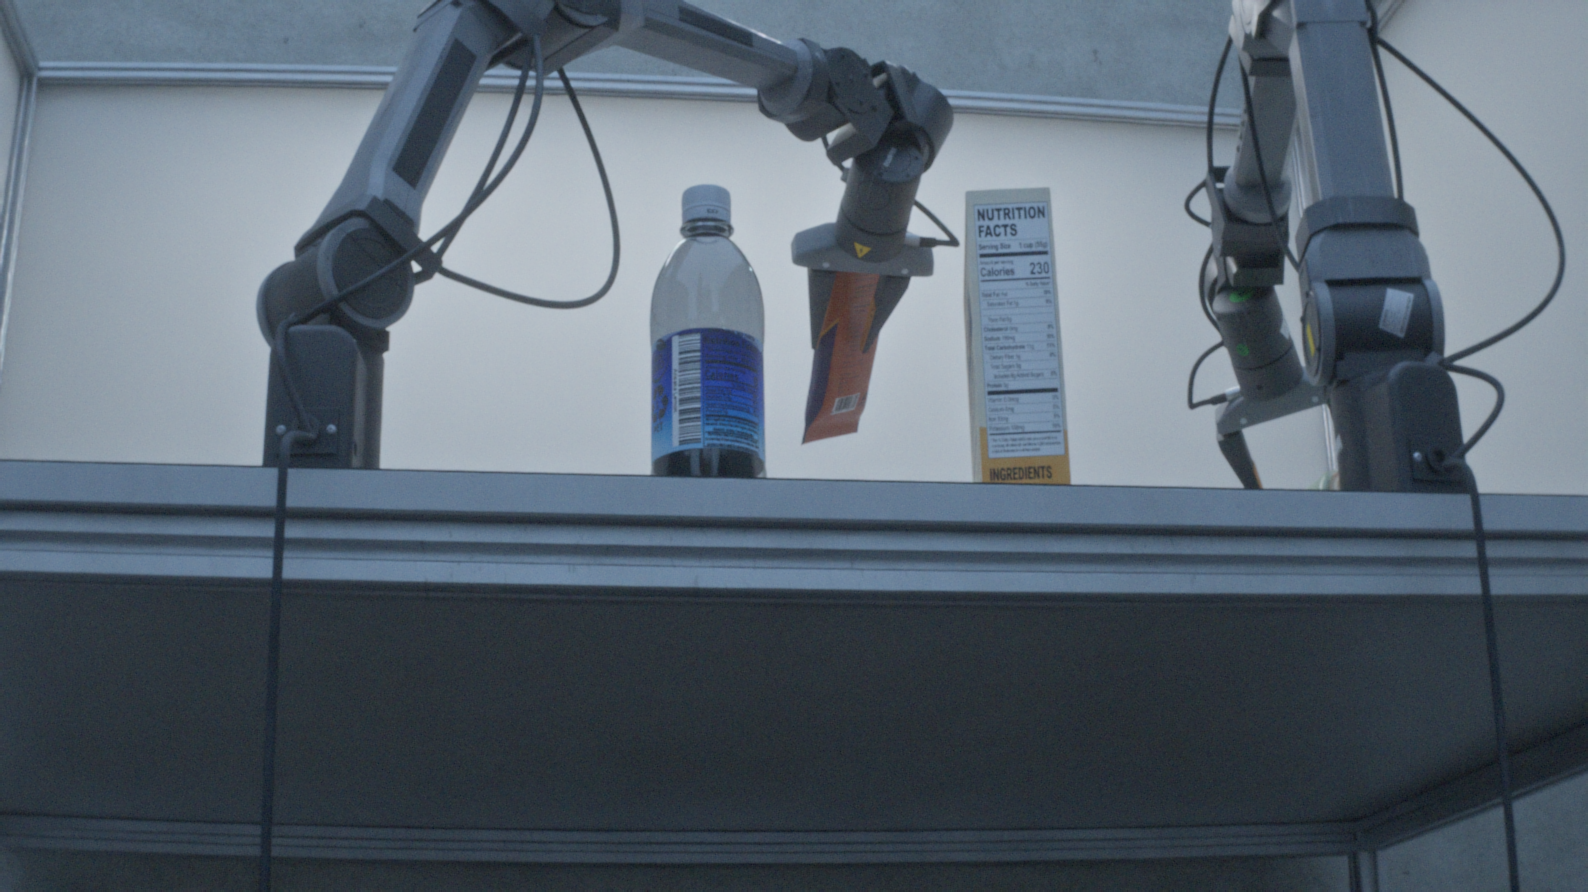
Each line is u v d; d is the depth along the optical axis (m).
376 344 1.107
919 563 1.072
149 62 2.406
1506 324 1.943
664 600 1.063
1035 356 1.395
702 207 1.227
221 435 2.195
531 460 2.233
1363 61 1.260
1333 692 1.507
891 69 1.517
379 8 2.473
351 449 1.051
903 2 2.583
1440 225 2.098
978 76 2.564
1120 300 2.390
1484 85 1.990
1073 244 2.405
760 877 2.207
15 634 1.265
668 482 1.049
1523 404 1.905
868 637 1.296
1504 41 1.943
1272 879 2.288
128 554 1.009
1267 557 1.092
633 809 1.945
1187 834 2.150
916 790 1.870
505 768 1.725
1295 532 1.093
